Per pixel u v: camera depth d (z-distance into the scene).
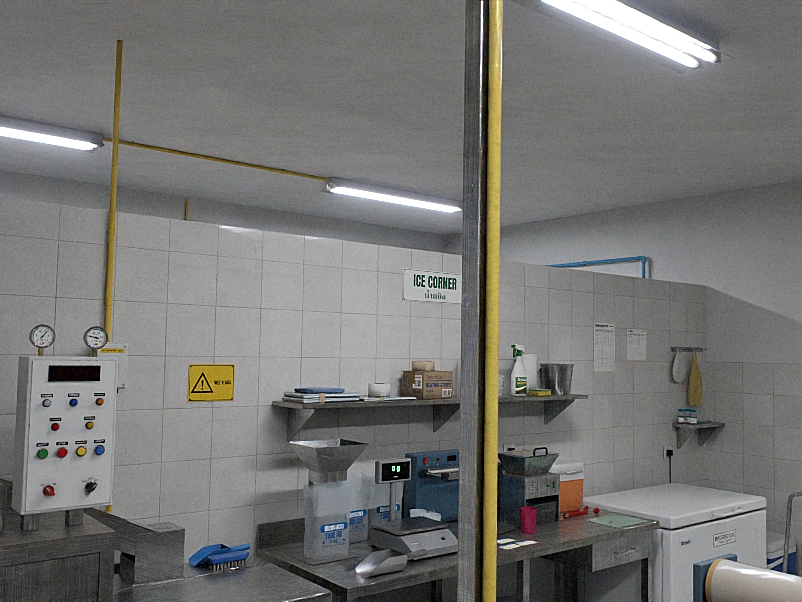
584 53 2.980
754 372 5.193
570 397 4.142
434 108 3.691
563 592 4.289
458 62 3.098
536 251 6.776
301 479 3.373
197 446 3.079
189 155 4.602
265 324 3.290
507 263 4.237
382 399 3.403
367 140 4.277
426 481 3.614
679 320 5.280
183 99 3.627
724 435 5.335
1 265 2.660
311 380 3.423
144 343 2.961
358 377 3.583
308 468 3.093
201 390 3.095
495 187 1.233
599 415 4.693
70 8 2.667
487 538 1.200
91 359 2.158
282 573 2.810
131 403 2.922
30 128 4.008
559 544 3.392
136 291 2.950
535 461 3.743
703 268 5.526
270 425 3.287
